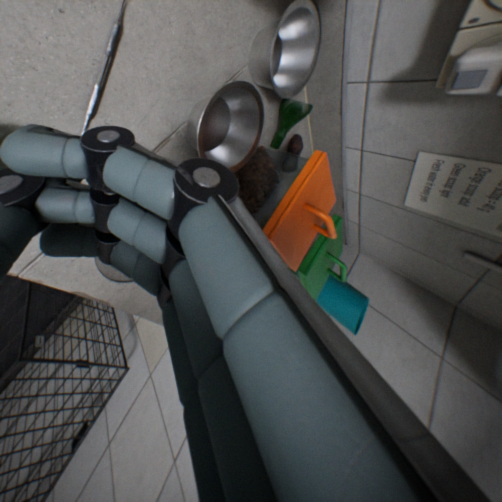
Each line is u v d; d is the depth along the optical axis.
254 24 0.323
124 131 0.055
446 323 0.699
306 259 0.417
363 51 0.373
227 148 0.339
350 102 0.447
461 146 0.386
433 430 0.616
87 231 0.070
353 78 0.411
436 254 0.603
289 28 0.347
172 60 0.255
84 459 0.864
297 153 0.480
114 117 0.231
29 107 0.186
